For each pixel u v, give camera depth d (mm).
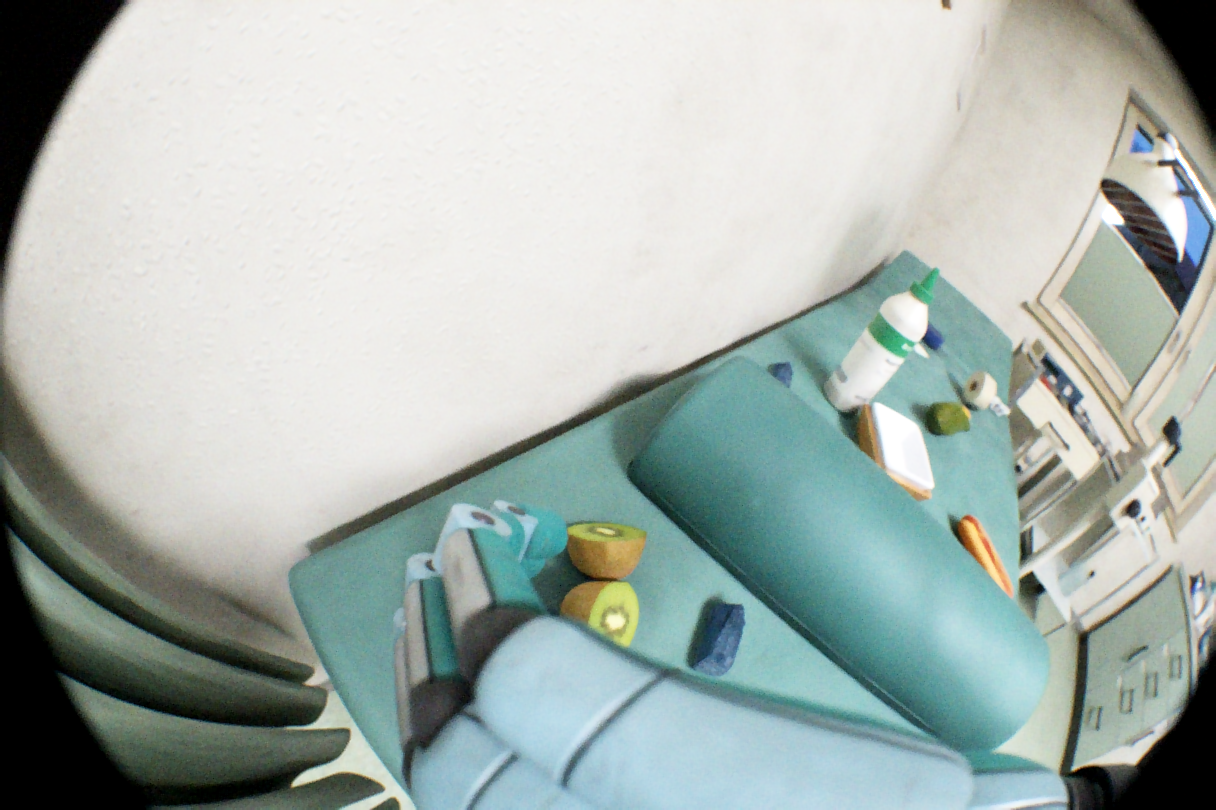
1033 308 1065
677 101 223
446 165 162
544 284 273
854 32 256
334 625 176
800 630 259
